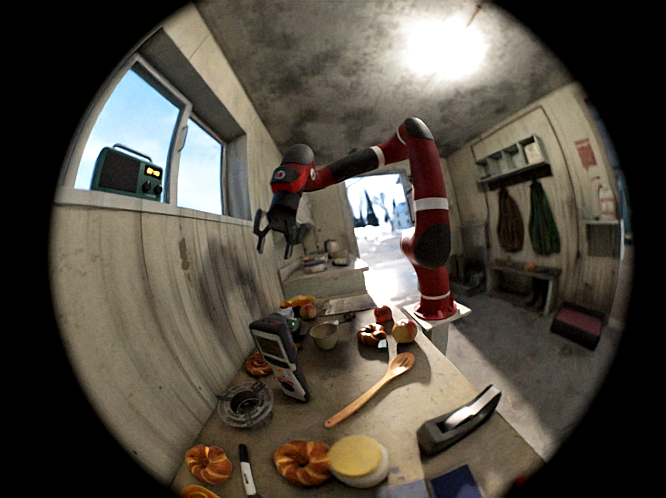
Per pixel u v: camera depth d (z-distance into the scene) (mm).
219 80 359
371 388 308
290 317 747
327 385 353
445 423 142
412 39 352
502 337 933
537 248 997
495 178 1380
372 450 104
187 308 299
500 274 1684
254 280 740
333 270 1203
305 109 1041
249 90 655
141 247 181
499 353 795
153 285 204
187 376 210
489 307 1462
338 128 1419
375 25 286
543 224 864
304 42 392
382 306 674
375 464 81
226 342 415
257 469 94
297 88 781
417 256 467
